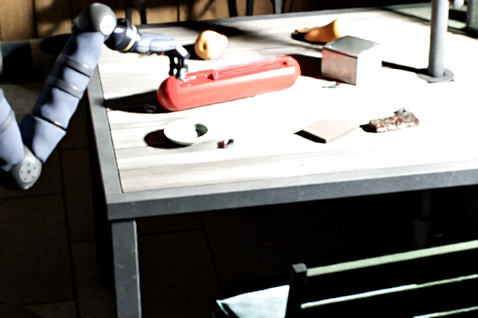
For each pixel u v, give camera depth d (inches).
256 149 99.77
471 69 113.50
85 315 129.62
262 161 97.90
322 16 125.53
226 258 139.22
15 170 88.92
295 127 103.20
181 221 146.50
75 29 95.69
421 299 81.17
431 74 111.92
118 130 102.96
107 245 132.81
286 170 96.55
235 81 106.06
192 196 93.35
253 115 105.25
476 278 81.62
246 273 136.47
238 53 117.23
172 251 140.61
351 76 110.31
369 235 143.35
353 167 96.90
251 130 102.77
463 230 144.18
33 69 183.30
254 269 137.18
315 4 194.07
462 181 97.15
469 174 96.97
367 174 95.87
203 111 106.10
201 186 94.38
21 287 134.39
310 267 137.45
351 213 147.88
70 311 130.27
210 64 114.97
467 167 96.76
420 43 119.06
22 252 140.70
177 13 190.61
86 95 112.18
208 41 114.42
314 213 147.91
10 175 88.98
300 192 94.92
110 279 134.87
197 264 138.16
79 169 158.19
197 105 105.77
